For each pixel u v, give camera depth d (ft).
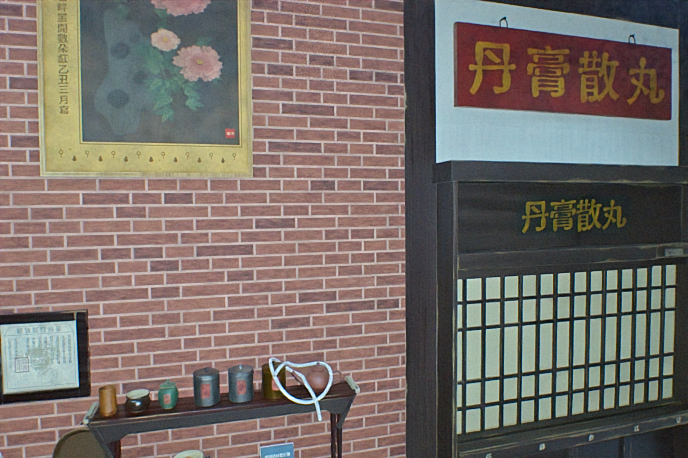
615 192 6.773
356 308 5.921
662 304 7.163
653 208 6.984
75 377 5.036
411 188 6.053
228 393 5.395
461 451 5.840
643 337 7.140
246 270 5.531
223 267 5.457
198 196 5.350
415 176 6.063
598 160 6.868
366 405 6.015
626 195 6.829
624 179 6.360
